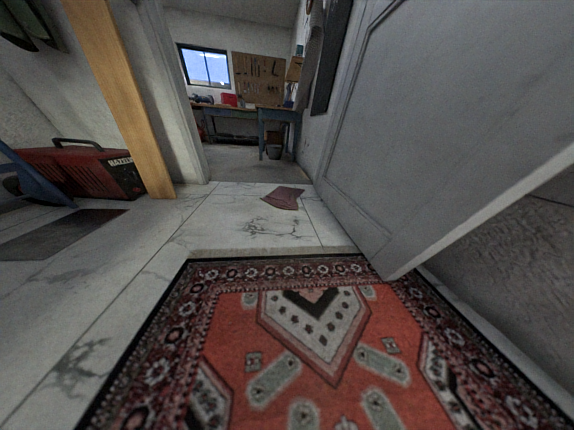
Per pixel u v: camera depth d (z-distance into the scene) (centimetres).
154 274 44.6
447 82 31.9
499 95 24.6
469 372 30.1
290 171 167.7
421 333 35.5
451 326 37.4
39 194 63.6
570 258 28.6
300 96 143.6
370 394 26.5
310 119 146.1
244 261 50.6
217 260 50.2
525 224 34.0
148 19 58.3
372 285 46.0
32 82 67.6
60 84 68.8
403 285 46.8
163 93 74.2
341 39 81.6
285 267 49.6
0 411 22.7
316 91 123.5
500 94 24.5
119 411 23.1
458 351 33.0
